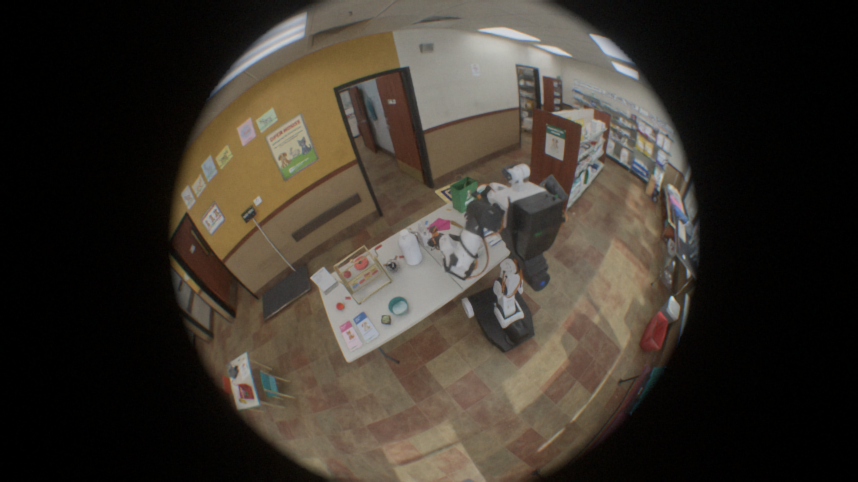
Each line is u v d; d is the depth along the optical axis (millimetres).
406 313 1260
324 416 1196
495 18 1056
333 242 2877
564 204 2460
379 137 4692
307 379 1515
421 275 1441
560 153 2076
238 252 1835
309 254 2707
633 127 2348
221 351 1498
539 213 729
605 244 2081
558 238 2326
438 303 1277
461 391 1403
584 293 1755
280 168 1813
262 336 1880
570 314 1656
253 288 2233
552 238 866
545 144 2203
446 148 3122
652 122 1677
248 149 1367
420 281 1409
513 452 792
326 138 2003
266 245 2152
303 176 2084
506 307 1524
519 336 1367
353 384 1518
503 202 855
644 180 2720
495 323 1649
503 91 2967
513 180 831
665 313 890
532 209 739
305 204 2297
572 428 761
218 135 904
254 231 1920
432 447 992
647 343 867
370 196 2854
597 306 1598
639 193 2590
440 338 1799
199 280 1329
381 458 873
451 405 1316
